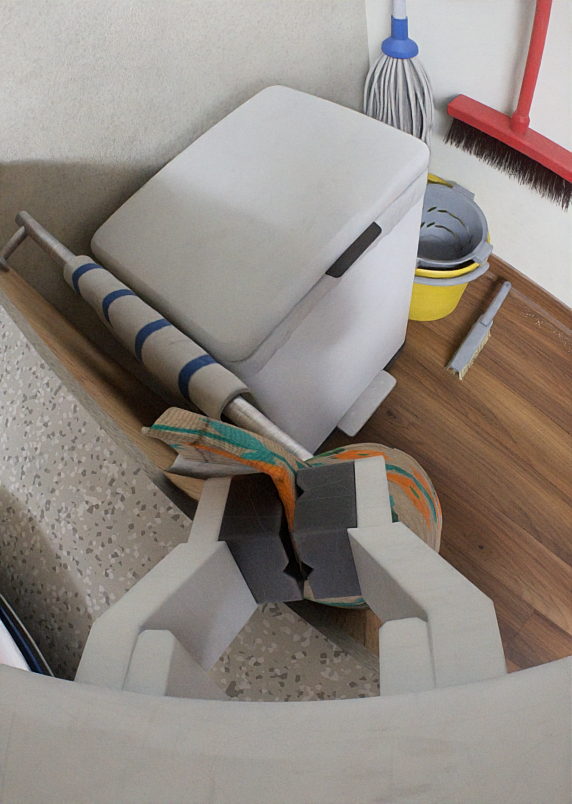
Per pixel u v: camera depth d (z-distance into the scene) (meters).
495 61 0.629
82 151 0.516
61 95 0.428
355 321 0.742
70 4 0.335
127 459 0.188
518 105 0.621
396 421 1.108
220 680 0.155
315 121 0.596
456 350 1.142
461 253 1.027
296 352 0.627
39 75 0.382
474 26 0.585
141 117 0.552
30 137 0.436
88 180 0.557
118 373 0.595
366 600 0.073
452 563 0.987
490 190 0.944
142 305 0.341
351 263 0.540
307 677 0.152
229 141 0.604
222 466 0.171
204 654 0.067
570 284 0.985
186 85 0.569
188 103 0.598
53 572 0.176
